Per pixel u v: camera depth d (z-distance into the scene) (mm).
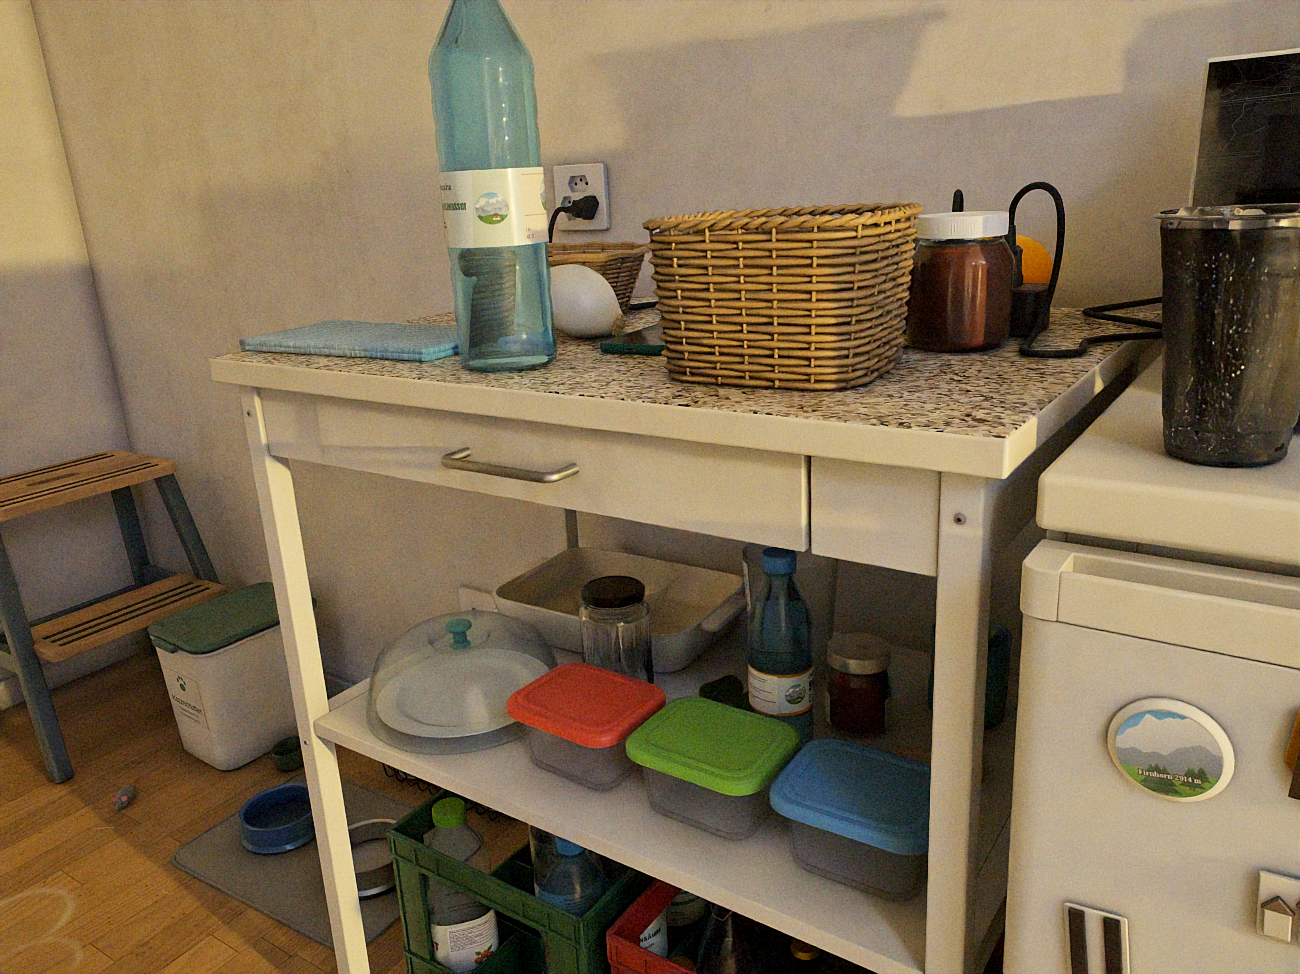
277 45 1671
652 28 1271
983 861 860
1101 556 570
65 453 2205
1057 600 556
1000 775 976
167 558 2362
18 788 1867
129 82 1932
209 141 1844
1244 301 533
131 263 2103
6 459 2110
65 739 2026
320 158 1687
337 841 1200
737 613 1234
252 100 1745
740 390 745
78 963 1433
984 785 962
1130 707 545
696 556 1461
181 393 2132
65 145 2120
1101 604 543
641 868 893
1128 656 543
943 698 670
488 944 1238
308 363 964
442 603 1827
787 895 831
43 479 2024
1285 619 495
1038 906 616
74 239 2165
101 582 2305
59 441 2191
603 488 794
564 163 1405
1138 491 552
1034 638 573
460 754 1061
